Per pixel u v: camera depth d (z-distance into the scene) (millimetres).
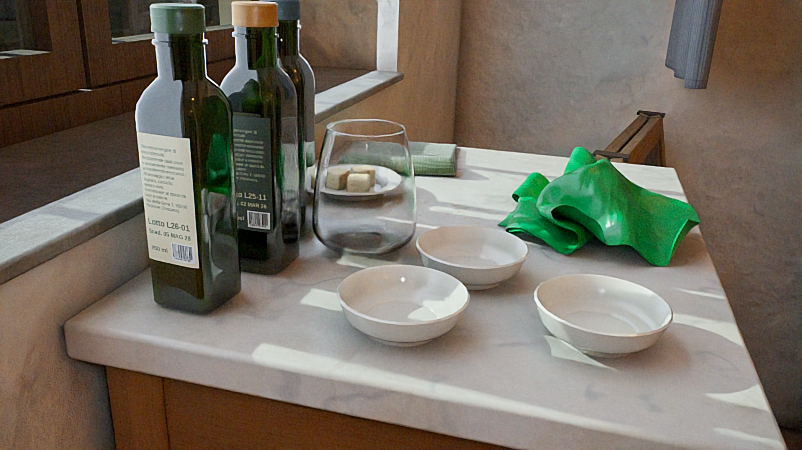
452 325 437
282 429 454
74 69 717
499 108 1780
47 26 677
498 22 1709
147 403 476
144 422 483
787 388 1820
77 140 666
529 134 1781
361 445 441
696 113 1655
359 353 432
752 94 1608
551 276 554
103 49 756
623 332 458
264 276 534
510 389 400
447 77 1650
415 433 426
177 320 464
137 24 966
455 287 476
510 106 1770
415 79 1345
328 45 1223
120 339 447
